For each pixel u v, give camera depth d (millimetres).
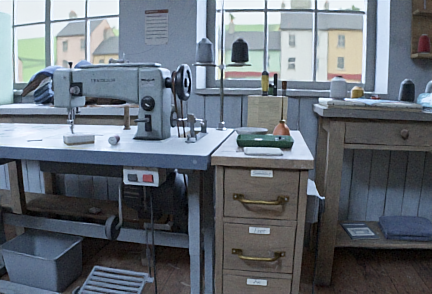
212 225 1355
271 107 1311
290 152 958
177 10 1925
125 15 1977
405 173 1882
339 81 1456
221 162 905
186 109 2021
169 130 1211
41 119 1745
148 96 1118
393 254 1901
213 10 2154
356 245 1602
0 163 1309
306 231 2030
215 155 906
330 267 1588
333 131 1480
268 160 884
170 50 1972
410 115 1386
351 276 1685
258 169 908
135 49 2003
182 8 1919
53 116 1730
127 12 1972
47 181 2168
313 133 1927
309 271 1752
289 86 2164
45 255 1722
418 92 1791
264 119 1324
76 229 1528
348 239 1644
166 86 1144
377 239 1631
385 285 1581
